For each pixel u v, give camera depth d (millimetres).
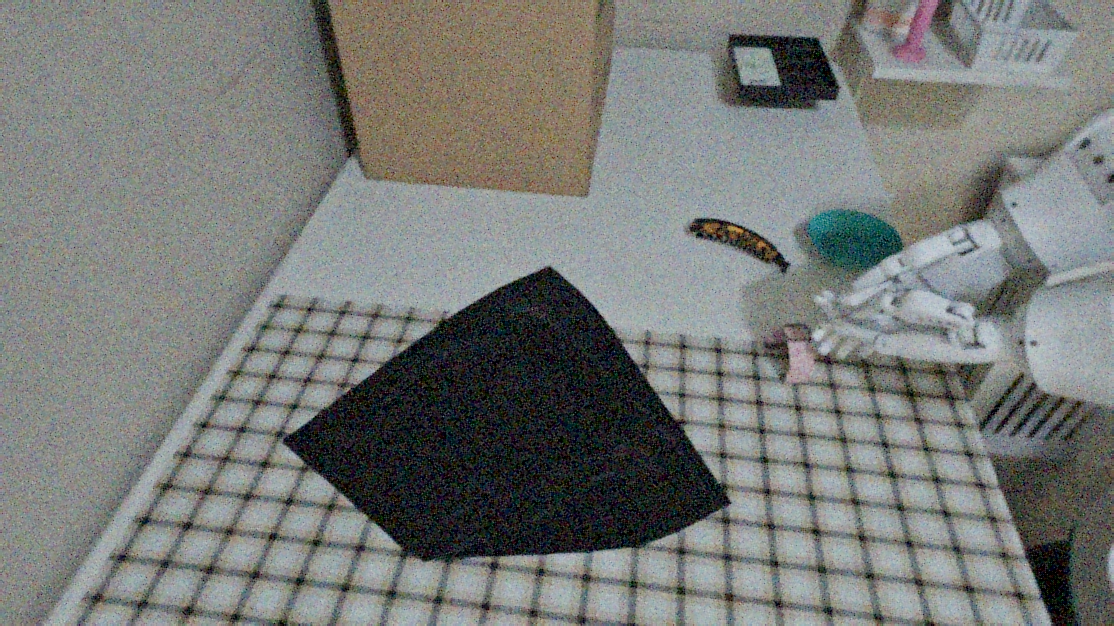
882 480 629
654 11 1300
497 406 685
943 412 685
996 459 1533
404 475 628
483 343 746
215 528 591
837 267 844
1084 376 485
